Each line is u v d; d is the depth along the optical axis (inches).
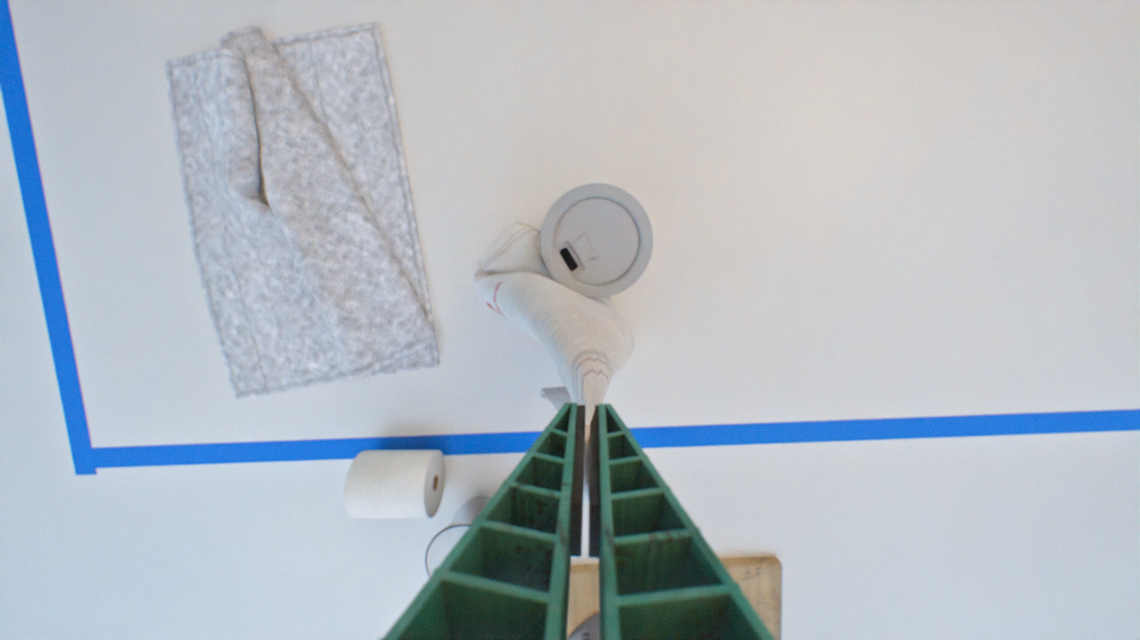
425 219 17.32
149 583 19.56
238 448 18.66
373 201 17.09
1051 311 17.56
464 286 17.66
